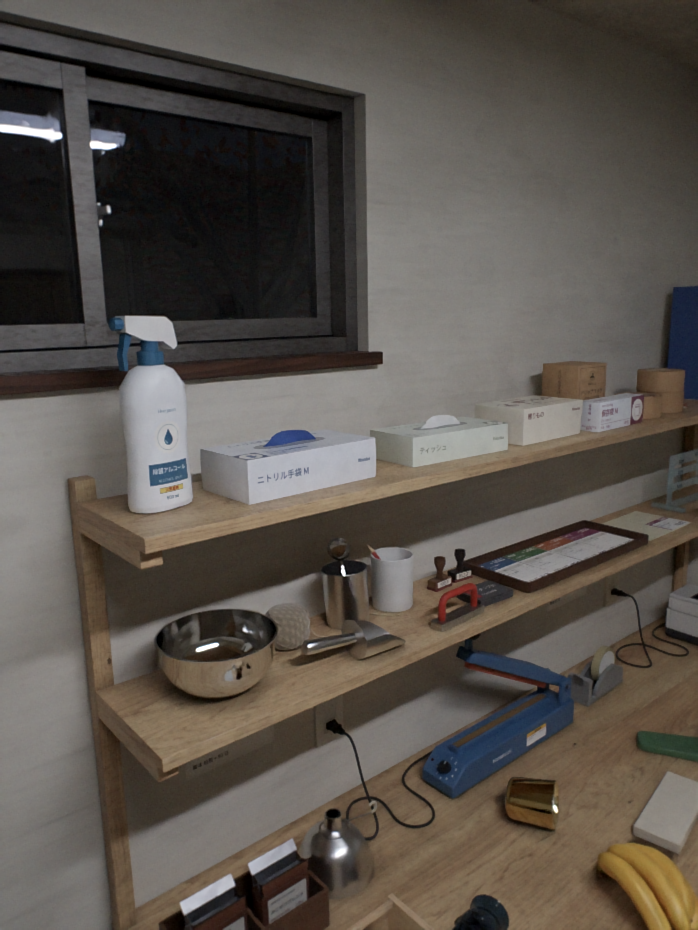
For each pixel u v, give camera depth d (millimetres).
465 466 1205
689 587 2198
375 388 1399
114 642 1130
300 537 1336
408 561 1329
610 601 2095
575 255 1747
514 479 1726
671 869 1188
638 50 1786
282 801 1405
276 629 1079
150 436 932
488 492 1670
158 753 922
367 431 1402
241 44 1116
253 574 1280
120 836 1145
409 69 1334
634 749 1631
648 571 2232
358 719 1507
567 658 2003
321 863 1242
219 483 1039
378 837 1373
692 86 1972
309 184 1337
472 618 1307
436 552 1585
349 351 1378
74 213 1041
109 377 1042
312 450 1049
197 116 1166
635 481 2097
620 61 1746
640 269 1943
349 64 1248
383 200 1342
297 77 1187
